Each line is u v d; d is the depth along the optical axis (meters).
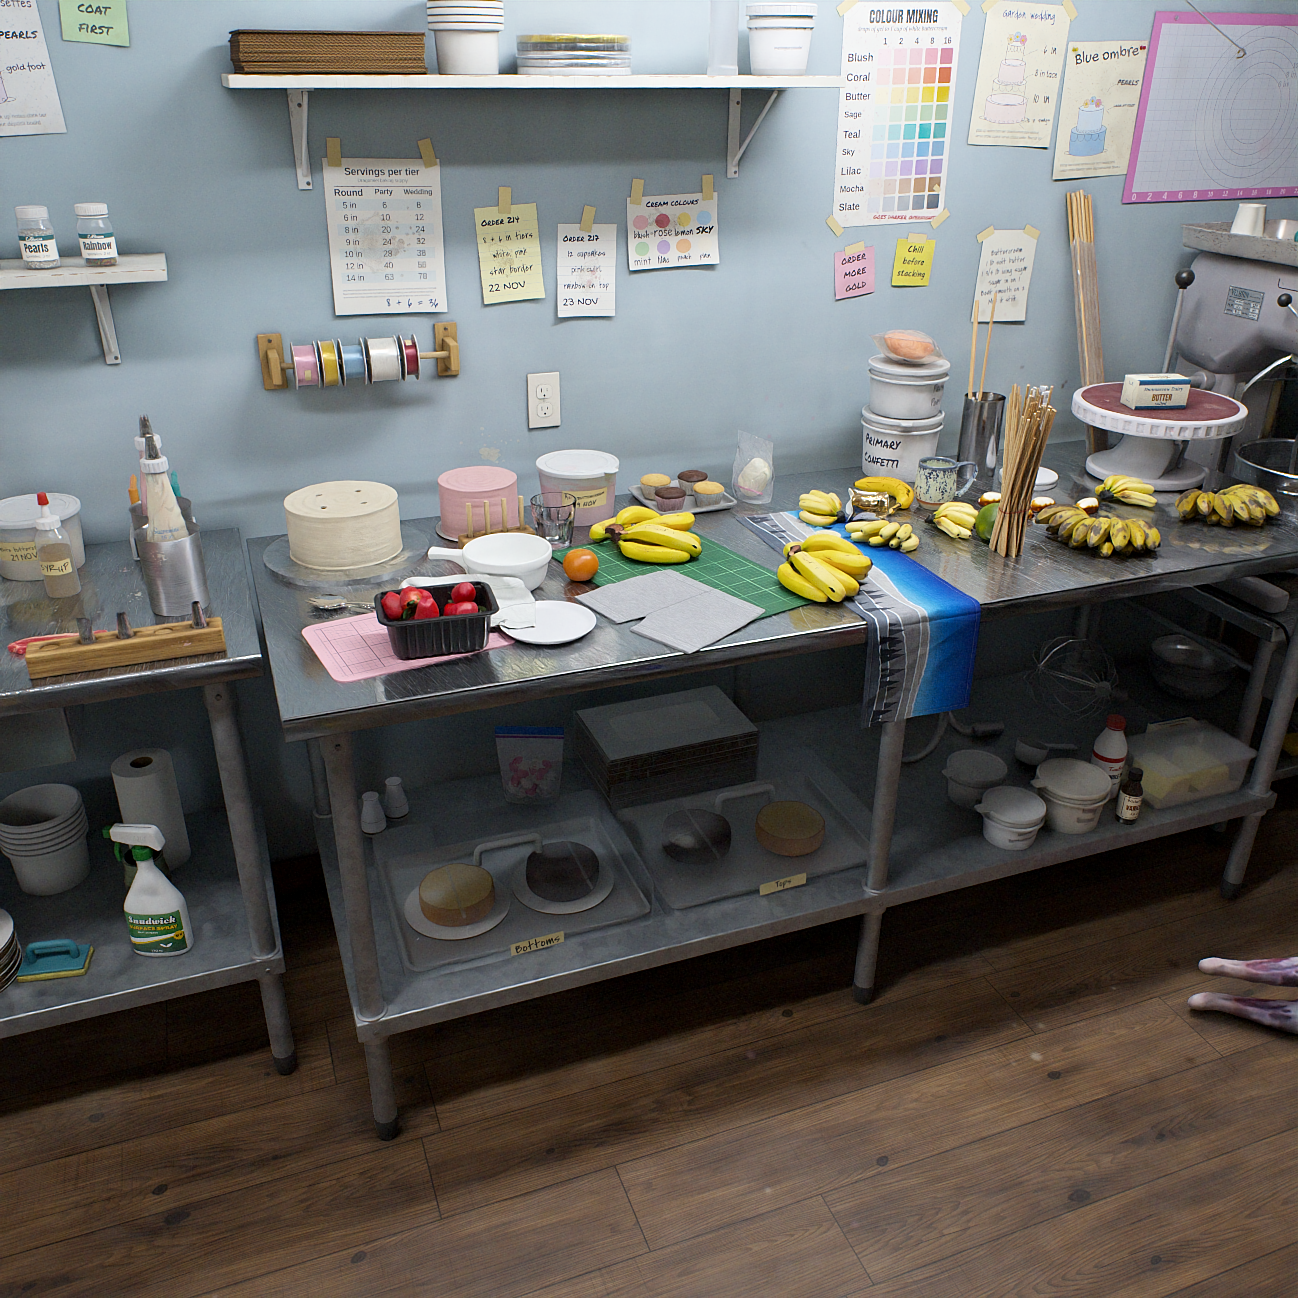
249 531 2.369
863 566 2.018
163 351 2.170
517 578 1.991
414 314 2.302
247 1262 1.904
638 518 2.240
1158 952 2.583
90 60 1.942
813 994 2.461
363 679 1.756
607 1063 2.288
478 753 2.788
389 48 1.892
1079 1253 1.926
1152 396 2.495
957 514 2.296
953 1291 1.865
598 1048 2.323
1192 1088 2.239
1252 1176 2.062
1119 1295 1.860
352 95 2.101
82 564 2.147
